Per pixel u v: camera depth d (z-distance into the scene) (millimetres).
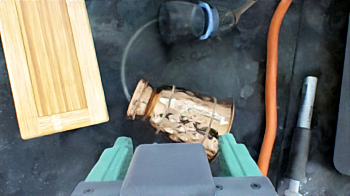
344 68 393
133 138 315
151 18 333
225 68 360
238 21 371
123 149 174
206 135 262
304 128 366
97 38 311
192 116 262
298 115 383
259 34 380
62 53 233
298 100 393
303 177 350
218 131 260
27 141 281
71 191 290
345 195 407
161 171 84
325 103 408
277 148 375
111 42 315
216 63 356
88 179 136
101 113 238
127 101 316
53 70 230
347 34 403
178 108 263
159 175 82
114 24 318
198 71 347
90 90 237
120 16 321
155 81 328
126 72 318
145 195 75
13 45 221
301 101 384
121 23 321
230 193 105
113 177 140
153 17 334
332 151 405
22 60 222
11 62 219
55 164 287
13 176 275
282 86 386
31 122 220
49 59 230
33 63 226
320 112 404
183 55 342
